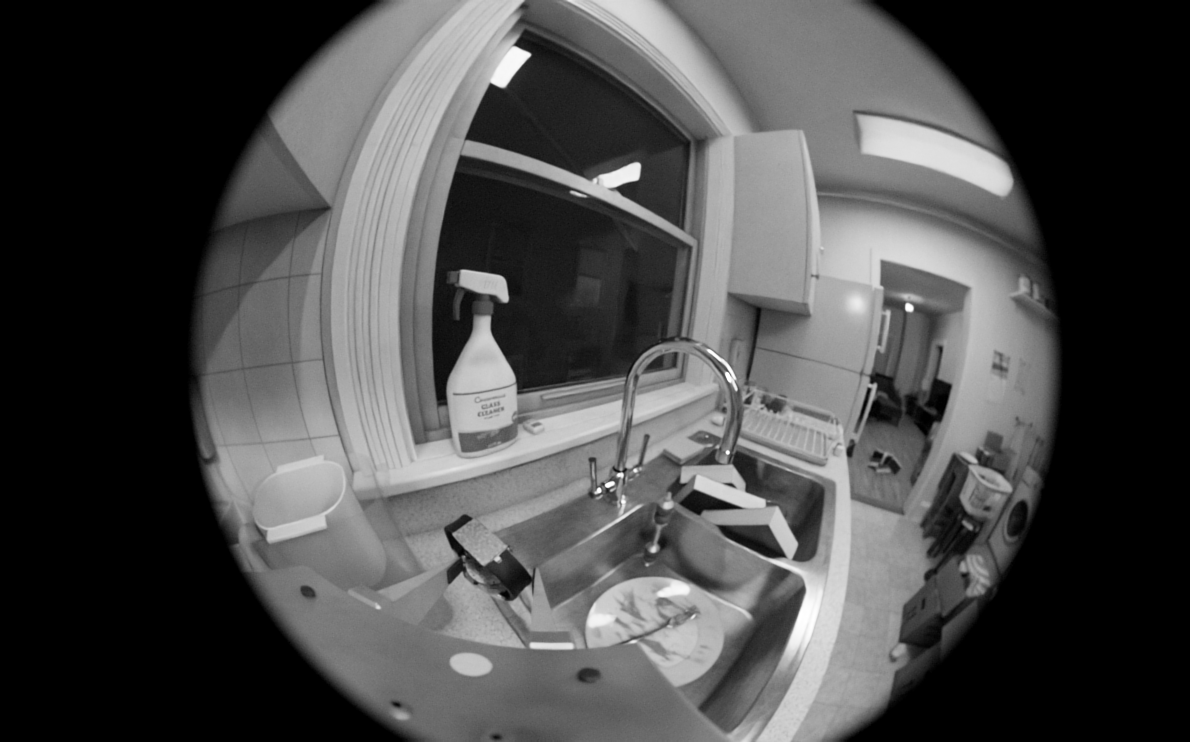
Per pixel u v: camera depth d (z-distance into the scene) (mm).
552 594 324
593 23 212
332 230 131
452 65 123
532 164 358
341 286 155
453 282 275
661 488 532
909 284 2340
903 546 699
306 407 137
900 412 2937
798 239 681
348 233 142
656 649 248
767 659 138
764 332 1281
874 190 1049
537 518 392
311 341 139
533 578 117
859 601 510
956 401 738
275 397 91
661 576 437
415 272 276
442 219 287
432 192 256
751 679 115
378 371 218
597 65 364
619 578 426
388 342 227
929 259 846
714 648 231
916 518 858
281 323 95
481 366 327
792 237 695
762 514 360
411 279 272
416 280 285
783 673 92
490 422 345
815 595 207
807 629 150
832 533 336
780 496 617
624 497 474
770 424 937
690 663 208
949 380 2126
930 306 2574
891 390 3614
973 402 579
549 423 498
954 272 658
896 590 411
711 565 391
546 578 310
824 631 134
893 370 4276
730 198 789
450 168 260
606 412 593
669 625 296
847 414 960
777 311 1215
